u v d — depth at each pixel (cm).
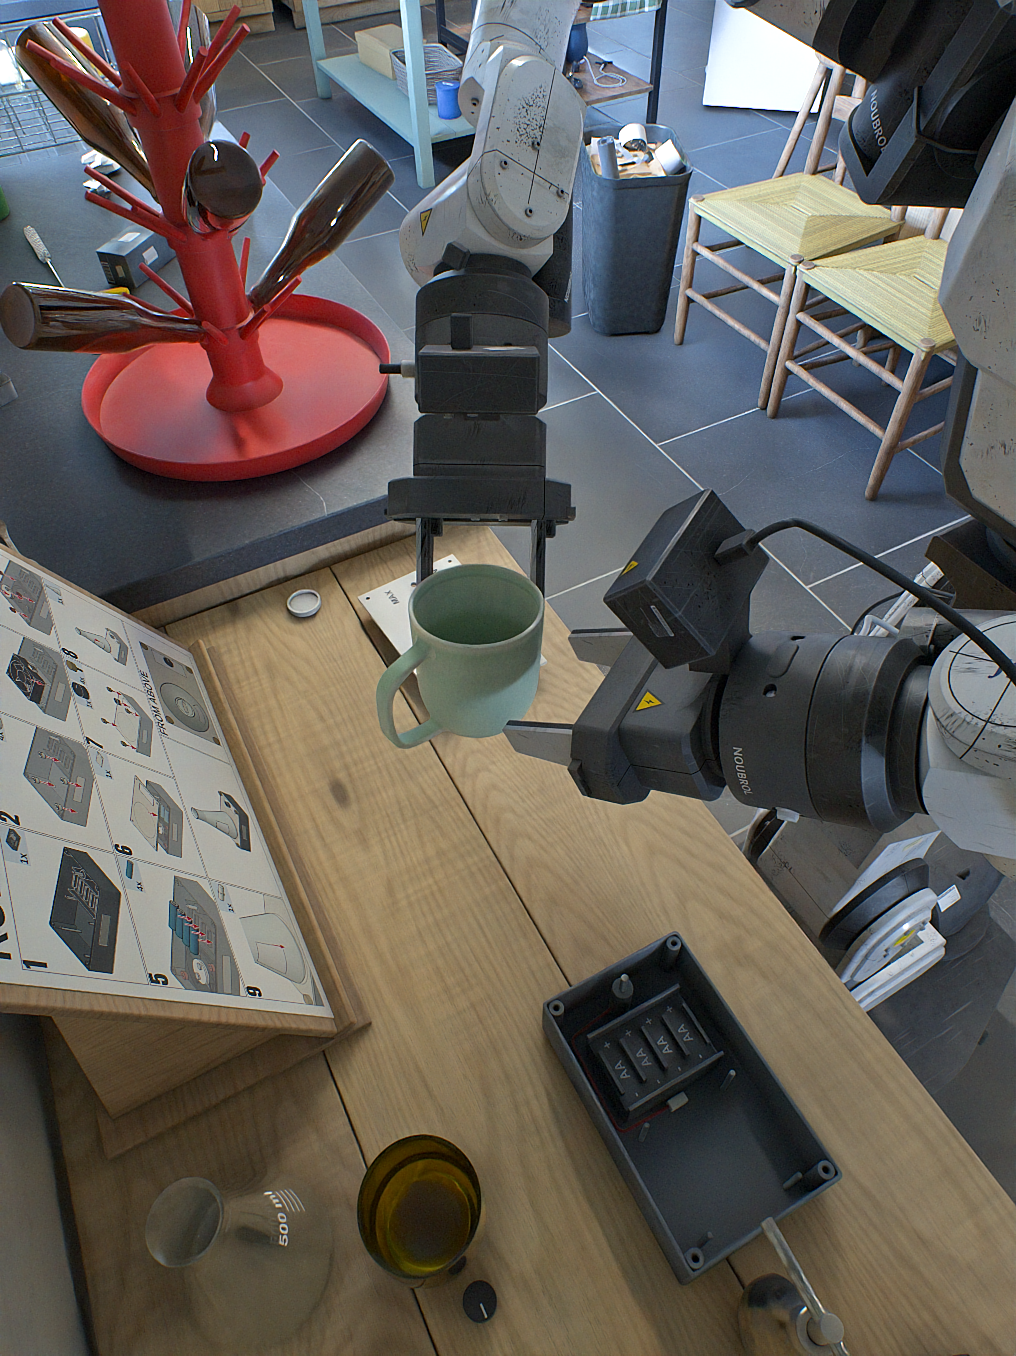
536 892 75.9
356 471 102.2
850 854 89.6
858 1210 60.5
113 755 67.1
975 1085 142.6
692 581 37.7
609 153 245.6
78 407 111.9
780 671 39.5
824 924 94.6
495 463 56.2
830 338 225.0
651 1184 61.2
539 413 262.7
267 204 148.3
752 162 372.6
